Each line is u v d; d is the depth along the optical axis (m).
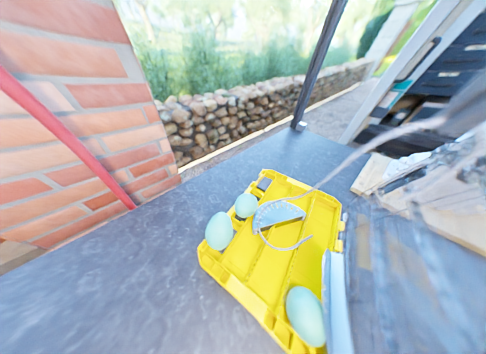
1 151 0.378
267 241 0.342
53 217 0.494
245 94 2.042
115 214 0.621
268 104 2.465
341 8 0.538
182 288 0.288
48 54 0.347
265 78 3.319
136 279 0.296
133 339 0.248
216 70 2.372
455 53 1.361
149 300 0.276
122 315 0.265
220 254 0.330
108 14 0.370
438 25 0.761
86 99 0.404
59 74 0.365
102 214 0.584
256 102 2.169
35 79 0.354
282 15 10.312
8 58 0.329
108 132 0.465
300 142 0.721
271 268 0.317
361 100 4.393
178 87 2.272
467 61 1.324
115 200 0.586
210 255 0.308
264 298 0.283
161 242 0.344
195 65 2.294
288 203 0.412
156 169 0.639
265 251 0.341
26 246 0.651
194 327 0.256
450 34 1.310
